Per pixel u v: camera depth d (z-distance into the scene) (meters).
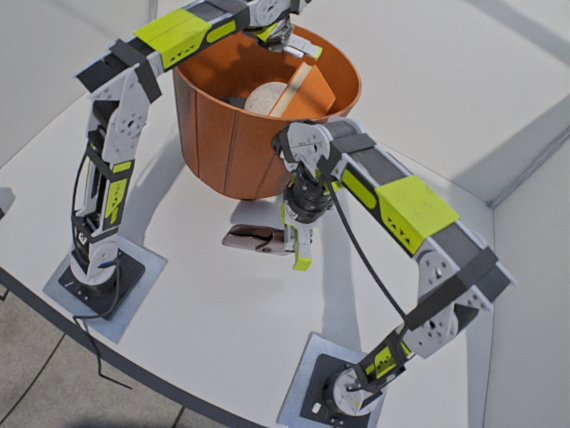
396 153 1.117
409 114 1.002
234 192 0.748
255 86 0.903
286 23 0.486
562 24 0.621
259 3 0.401
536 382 0.574
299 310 0.723
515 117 0.846
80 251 0.547
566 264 0.643
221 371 0.608
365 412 0.537
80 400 1.071
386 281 0.821
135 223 0.734
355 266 0.823
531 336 0.655
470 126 0.940
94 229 0.502
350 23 0.856
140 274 0.648
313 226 0.537
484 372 0.734
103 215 0.467
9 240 0.611
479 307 0.268
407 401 0.654
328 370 0.635
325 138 0.393
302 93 0.659
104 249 0.517
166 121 0.931
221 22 0.377
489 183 1.055
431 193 0.356
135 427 1.083
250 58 0.835
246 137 0.580
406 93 0.954
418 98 0.950
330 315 0.734
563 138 0.794
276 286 0.742
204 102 0.541
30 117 0.731
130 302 0.622
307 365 0.646
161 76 1.040
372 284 0.806
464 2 0.683
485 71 0.794
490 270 0.292
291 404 0.592
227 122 0.557
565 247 0.667
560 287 0.633
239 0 0.401
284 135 0.466
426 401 0.662
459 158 1.040
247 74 0.871
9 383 1.018
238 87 0.896
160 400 1.179
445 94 0.902
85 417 1.041
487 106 0.866
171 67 0.371
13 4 0.545
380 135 1.103
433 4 0.722
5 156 0.698
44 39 0.649
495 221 1.061
